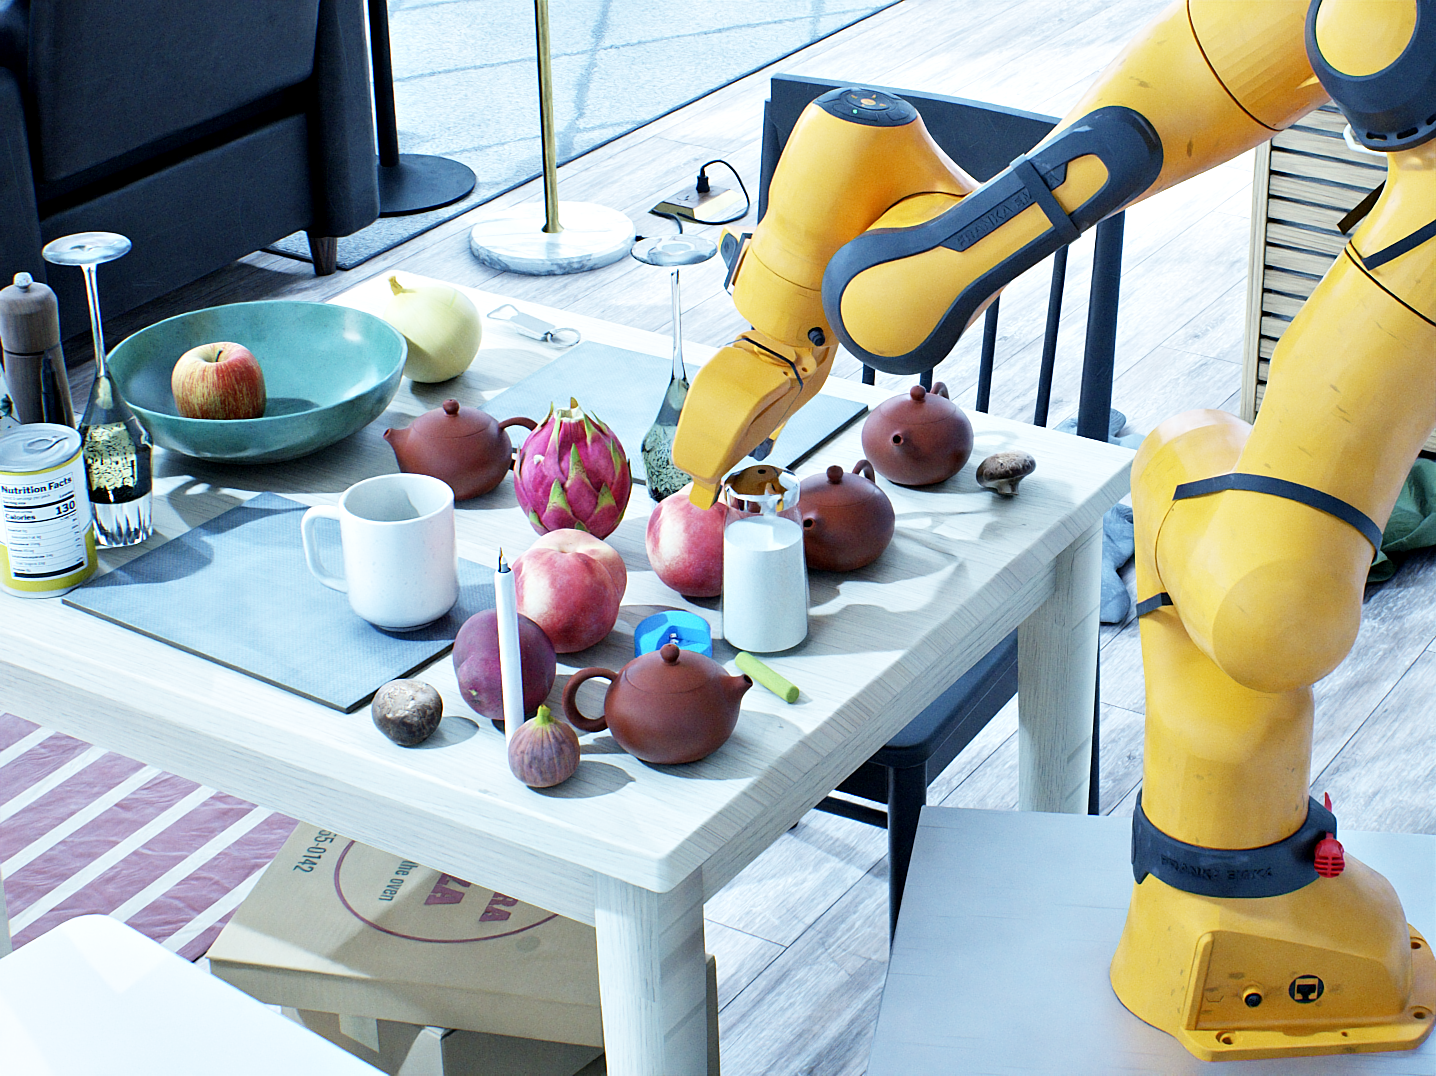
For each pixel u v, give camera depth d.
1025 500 2.274
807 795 2.045
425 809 1.894
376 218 4.626
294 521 2.202
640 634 2.015
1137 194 1.812
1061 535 2.249
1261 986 1.848
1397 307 1.687
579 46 5.750
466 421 2.238
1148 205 4.991
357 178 4.552
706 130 5.311
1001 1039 1.859
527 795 1.864
